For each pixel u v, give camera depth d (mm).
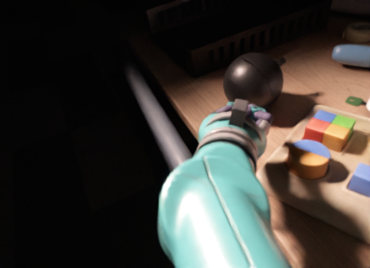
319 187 390
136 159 1537
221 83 615
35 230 1311
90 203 1376
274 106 542
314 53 649
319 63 620
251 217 190
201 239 179
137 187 1406
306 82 580
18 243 1277
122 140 1654
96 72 2220
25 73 2336
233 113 311
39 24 3025
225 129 299
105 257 1182
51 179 1512
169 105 1829
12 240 1291
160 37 790
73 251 1218
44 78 2247
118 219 1296
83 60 2377
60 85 2149
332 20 742
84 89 2074
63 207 1379
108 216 1313
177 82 638
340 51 575
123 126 1739
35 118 1900
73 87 2109
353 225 354
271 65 475
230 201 197
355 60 568
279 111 531
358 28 675
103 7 3153
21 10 3381
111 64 2279
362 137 454
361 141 447
